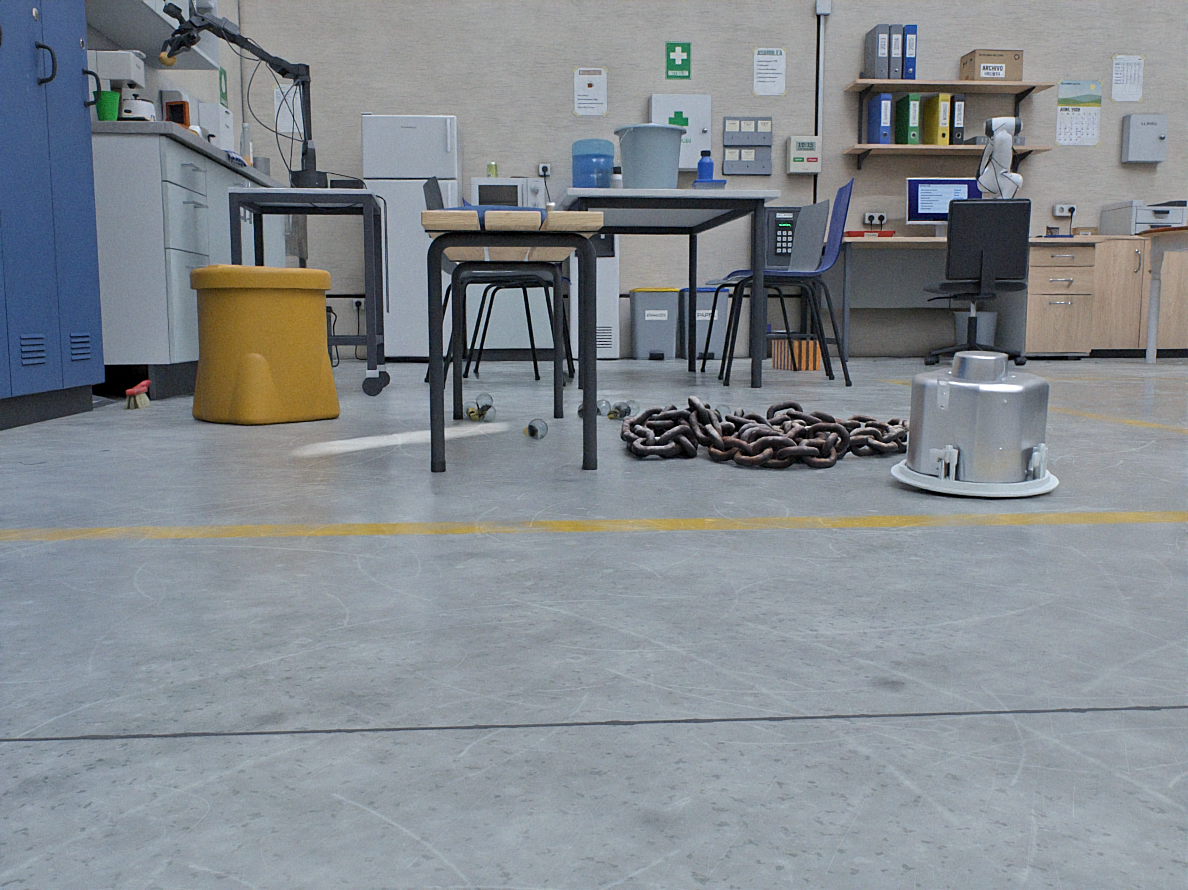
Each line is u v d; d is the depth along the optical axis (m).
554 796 0.617
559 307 2.887
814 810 0.598
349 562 1.207
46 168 2.817
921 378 1.689
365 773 0.648
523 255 2.623
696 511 1.520
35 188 2.751
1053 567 1.177
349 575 1.146
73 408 3.066
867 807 0.602
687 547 1.282
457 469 1.945
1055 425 2.709
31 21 2.738
